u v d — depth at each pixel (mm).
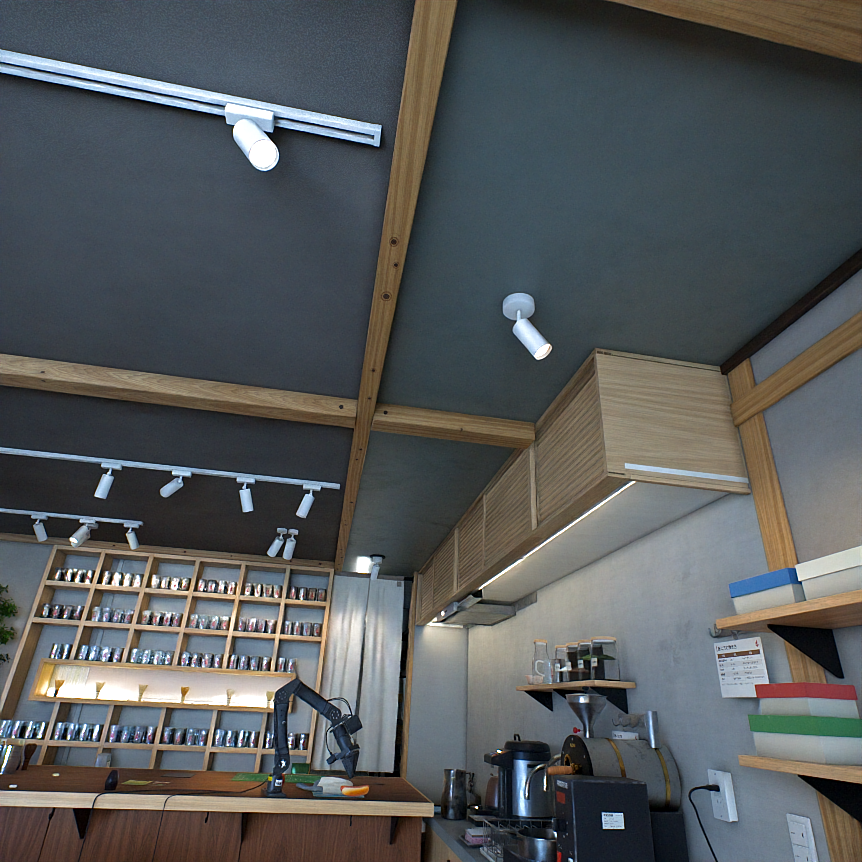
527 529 2265
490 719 3880
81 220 1422
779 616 1240
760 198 1267
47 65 1054
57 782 2387
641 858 1469
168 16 985
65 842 2286
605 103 1088
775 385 1615
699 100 1074
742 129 1122
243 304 1694
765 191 1250
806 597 1218
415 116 1066
